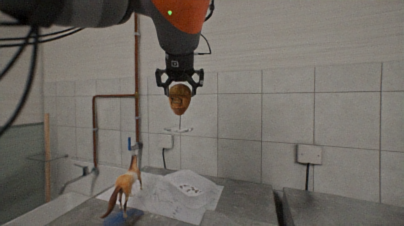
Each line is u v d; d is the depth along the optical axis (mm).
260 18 759
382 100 619
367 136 636
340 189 668
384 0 618
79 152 1174
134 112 1002
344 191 664
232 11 800
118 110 1043
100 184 1097
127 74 1022
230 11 803
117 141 1053
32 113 1237
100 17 232
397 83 604
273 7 739
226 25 811
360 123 641
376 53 627
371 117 630
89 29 1121
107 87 1069
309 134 699
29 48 1223
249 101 777
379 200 630
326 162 681
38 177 1276
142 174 795
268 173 757
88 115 1134
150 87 958
